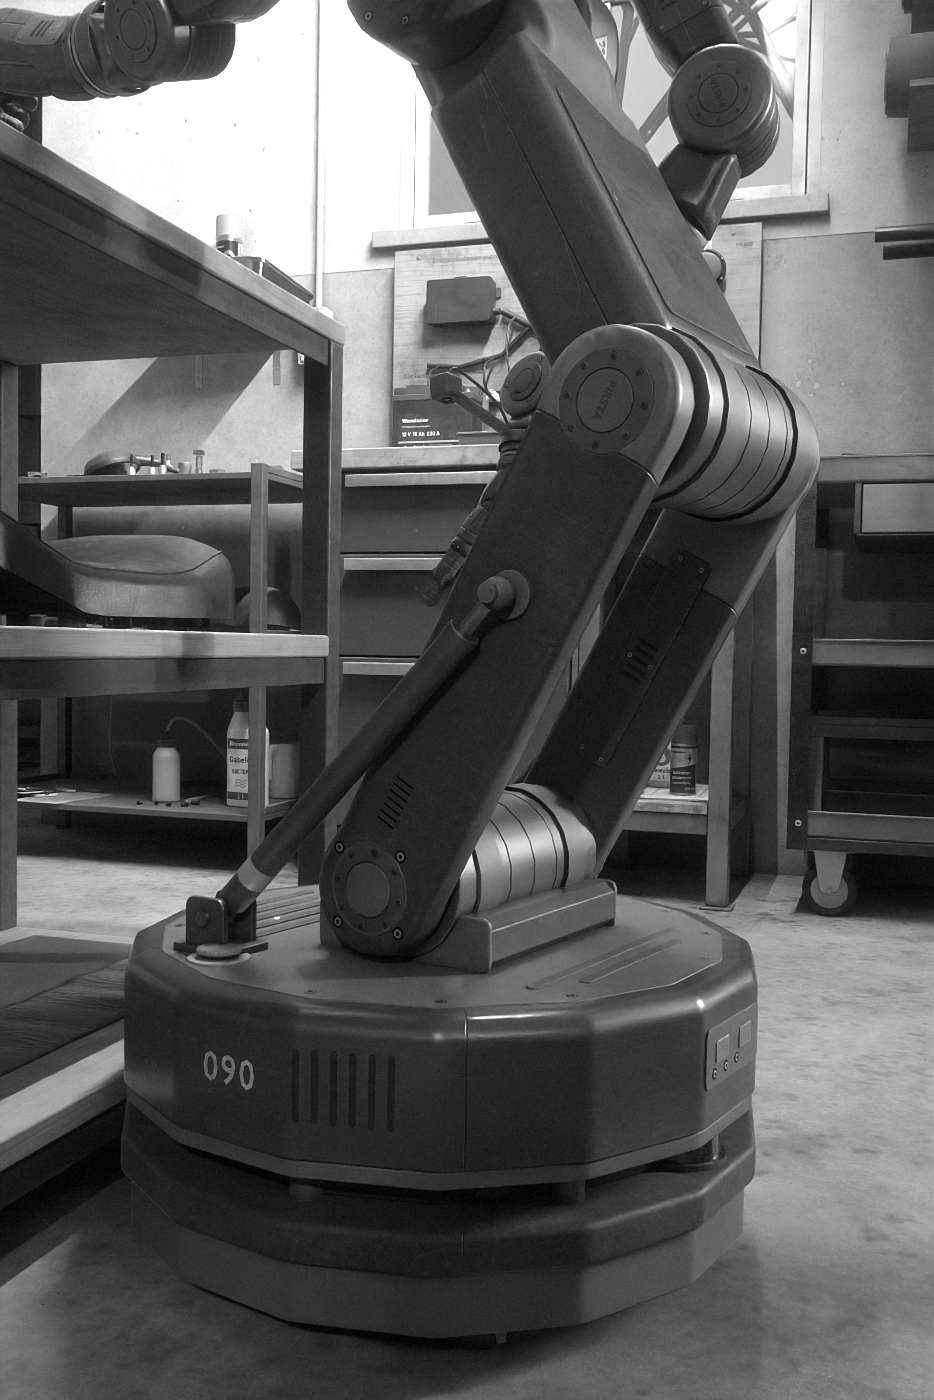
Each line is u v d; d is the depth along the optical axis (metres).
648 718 1.115
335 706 1.517
